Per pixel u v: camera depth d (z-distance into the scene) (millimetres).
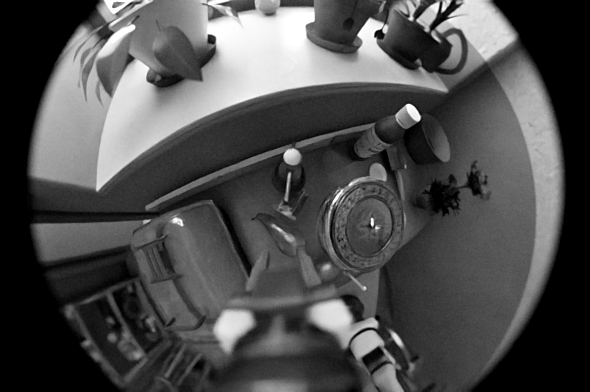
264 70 155
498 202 182
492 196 206
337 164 349
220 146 213
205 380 457
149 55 75
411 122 169
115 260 657
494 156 178
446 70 177
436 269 510
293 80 155
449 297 383
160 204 244
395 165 364
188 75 87
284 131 257
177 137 144
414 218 352
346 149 358
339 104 221
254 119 186
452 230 409
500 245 160
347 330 51
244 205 311
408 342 709
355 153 327
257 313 50
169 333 731
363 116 301
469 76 144
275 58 161
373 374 118
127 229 713
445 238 453
